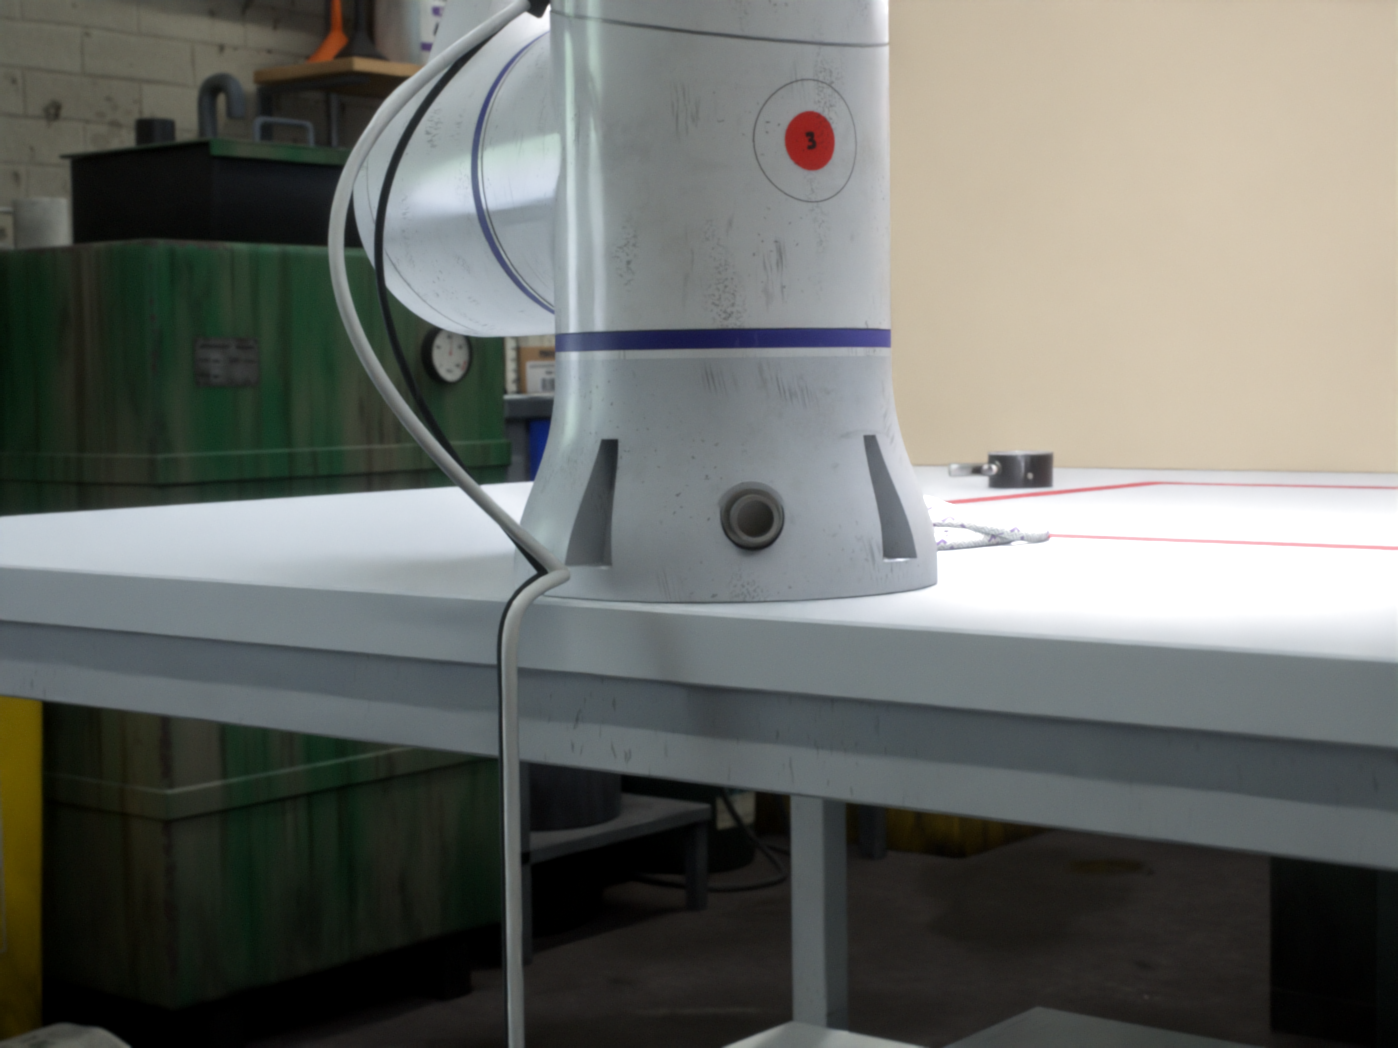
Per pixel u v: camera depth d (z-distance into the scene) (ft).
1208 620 2.983
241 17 13.028
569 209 3.459
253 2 13.092
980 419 7.856
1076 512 5.273
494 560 4.118
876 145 3.461
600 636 3.300
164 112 12.633
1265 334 7.200
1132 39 7.423
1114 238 7.504
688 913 13.269
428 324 11.134
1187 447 7.387
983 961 12.101
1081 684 2.822
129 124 12.455
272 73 12.863
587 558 3.430
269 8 13.183
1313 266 7.090
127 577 3.957
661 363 3.357
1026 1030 6.190
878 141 3.468
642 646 3.252
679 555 3.299
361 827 10.890
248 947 10.378
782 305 3.349
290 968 10.574
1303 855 2.691
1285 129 7.120
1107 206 7.513
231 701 3.857
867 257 3.443
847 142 3.396
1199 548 4.174
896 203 8.015
